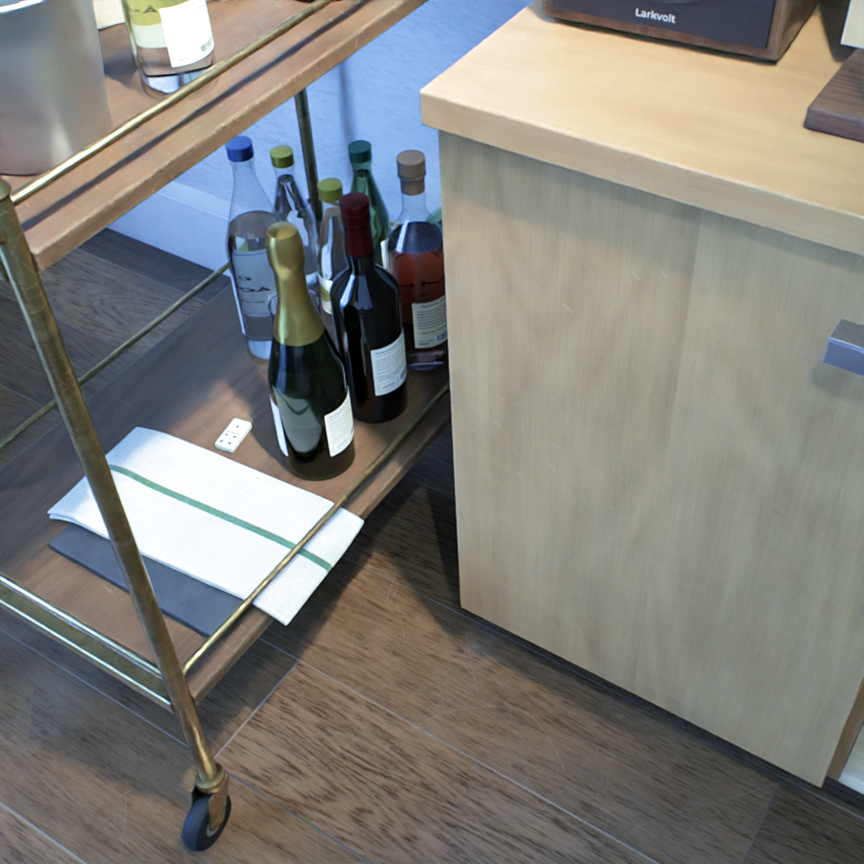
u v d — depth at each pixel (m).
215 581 1.204
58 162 0.815
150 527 1.261
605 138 0.822
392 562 1.549
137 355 1.879
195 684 1.138
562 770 1.322
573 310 0.954
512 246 0.948
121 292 2.002
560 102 0.861
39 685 1.434
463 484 1.202
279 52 0.937
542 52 0.918
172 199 1.973
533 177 0.889
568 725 1.363
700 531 1.039
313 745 1.358
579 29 0.943
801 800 1.285
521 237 0.936
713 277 0.853
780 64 0.887
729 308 0.862
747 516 0.992
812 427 0.890
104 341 1.908
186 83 0.824
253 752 1.355
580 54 0.913
